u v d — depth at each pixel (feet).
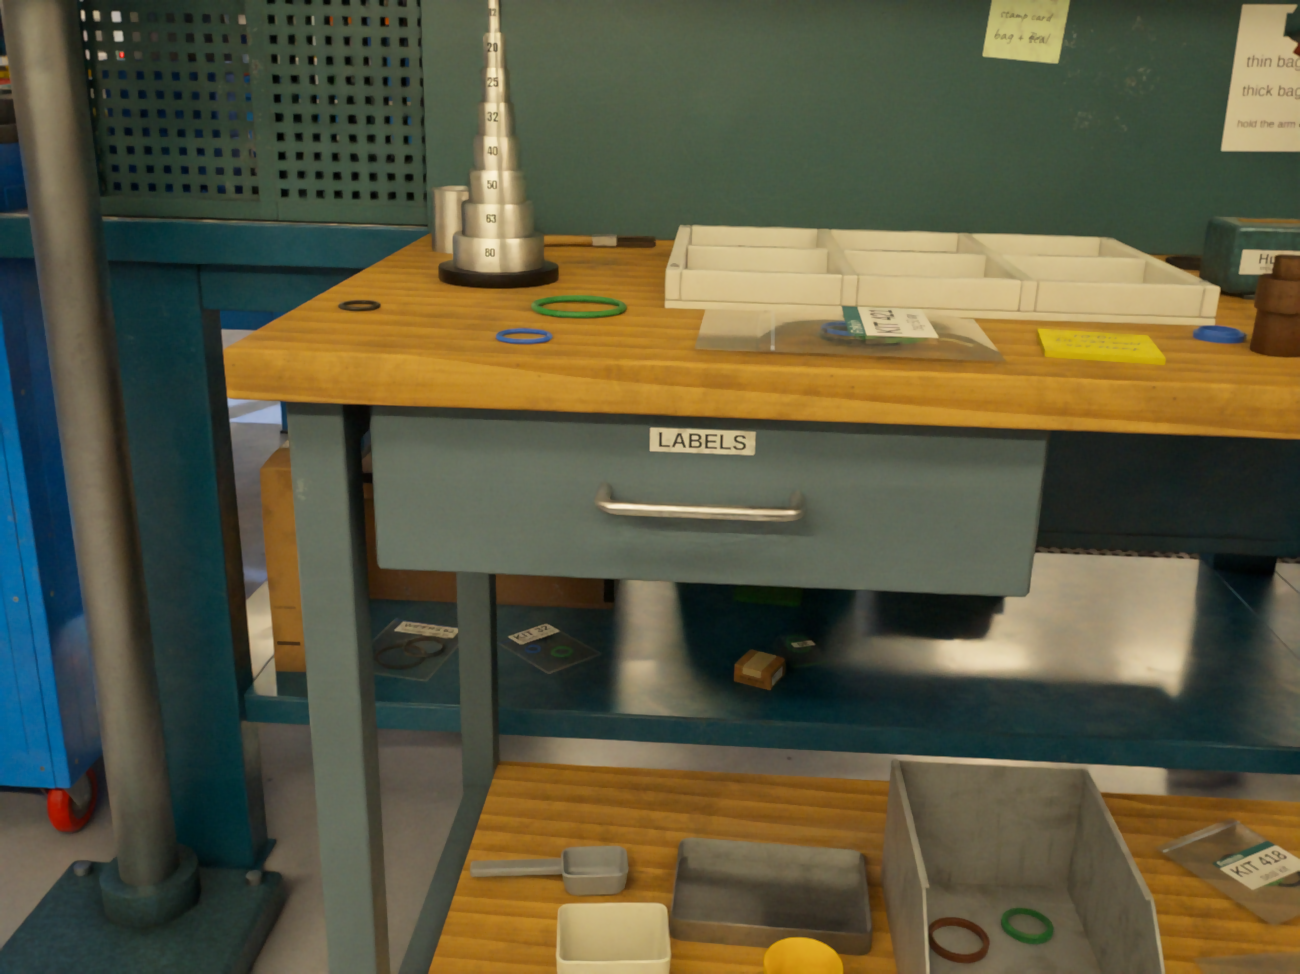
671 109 4.240
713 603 6.488
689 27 4.152
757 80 4.193
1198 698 5.613
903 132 4.218
